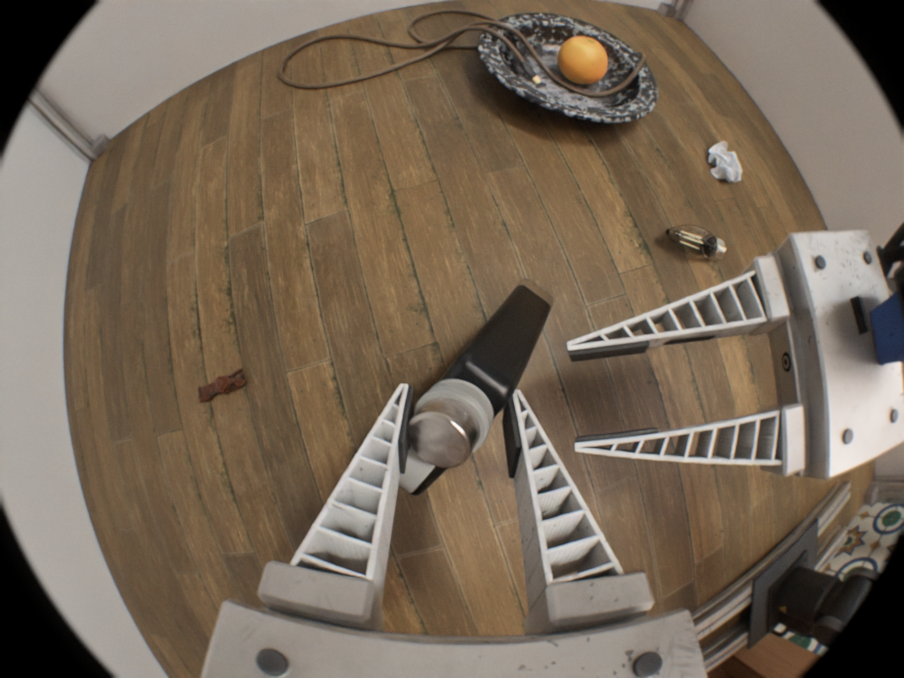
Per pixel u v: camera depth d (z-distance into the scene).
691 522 0.296
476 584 0.284
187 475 0.294
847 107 0.226
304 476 0.301
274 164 0.364
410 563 0.288
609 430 0.315
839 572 0.284
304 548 0.078
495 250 0.346
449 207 0.354
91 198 0.361
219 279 0.335
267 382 0.317
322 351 0.324
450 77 0.394
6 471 0.135
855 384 0.077
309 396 0.315
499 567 0.288
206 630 0.252
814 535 0.250
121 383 0.308
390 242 0.346
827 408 0.082
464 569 0.287
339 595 0.065
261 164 0.364
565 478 0.107
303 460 0.304
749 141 0.402
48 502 0.196
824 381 0.085
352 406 0.315
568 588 0.069
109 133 0.374
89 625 0.147
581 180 0.366
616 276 0.345
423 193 0.357
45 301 0.279
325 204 0.353
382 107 0.381
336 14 0.407
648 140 0.384
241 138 0.373
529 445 0.131
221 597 0.266
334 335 0.327
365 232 0.347
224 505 0.290
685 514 0.298
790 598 0.205
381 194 0.356
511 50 0.365
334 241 0.345
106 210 0.355
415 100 0.384
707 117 0.404
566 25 0.374
